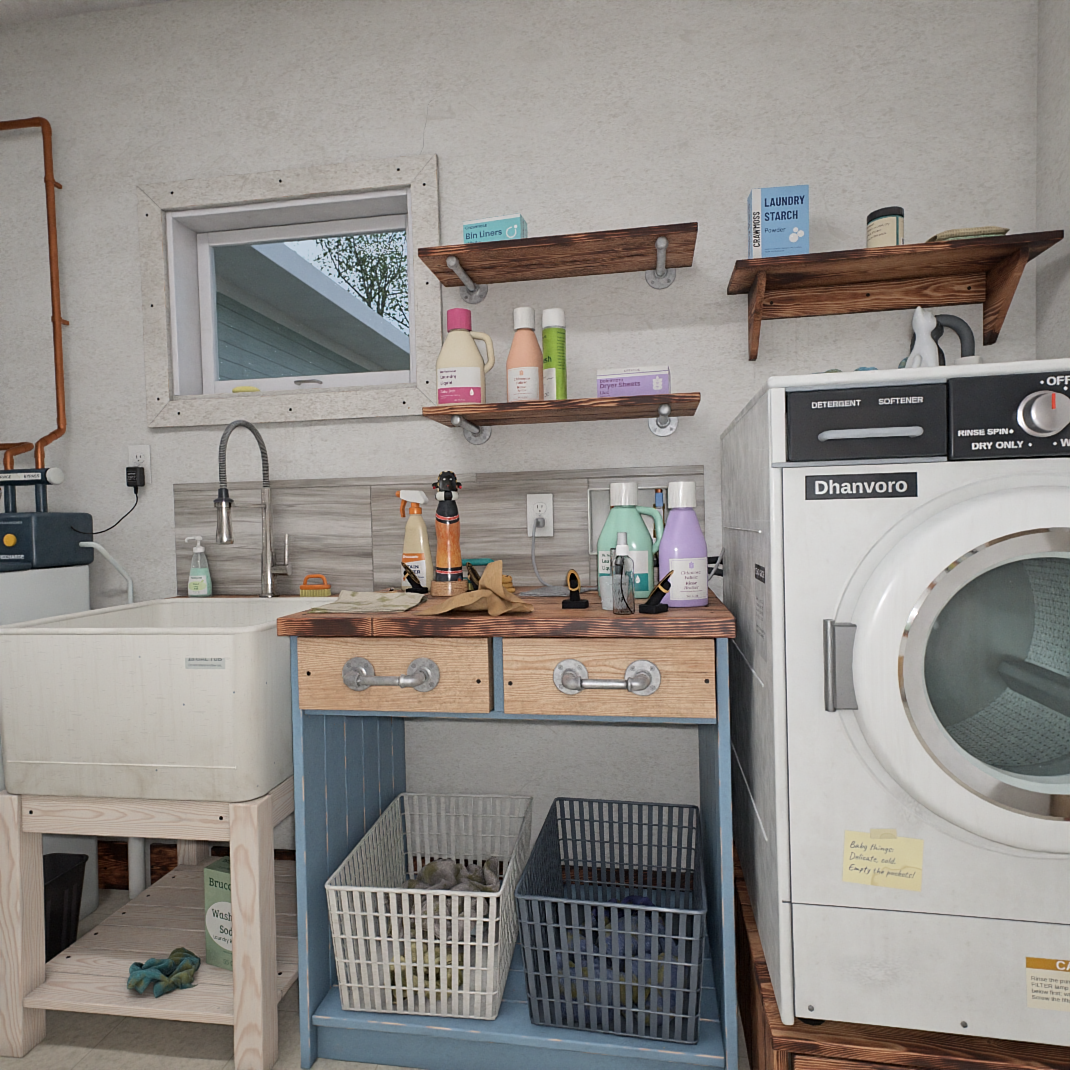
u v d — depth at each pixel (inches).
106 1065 56.91
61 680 56.36
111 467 83.36
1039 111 65.79
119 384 82.91
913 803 39.90
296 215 81.16
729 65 70.61
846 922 40.67
